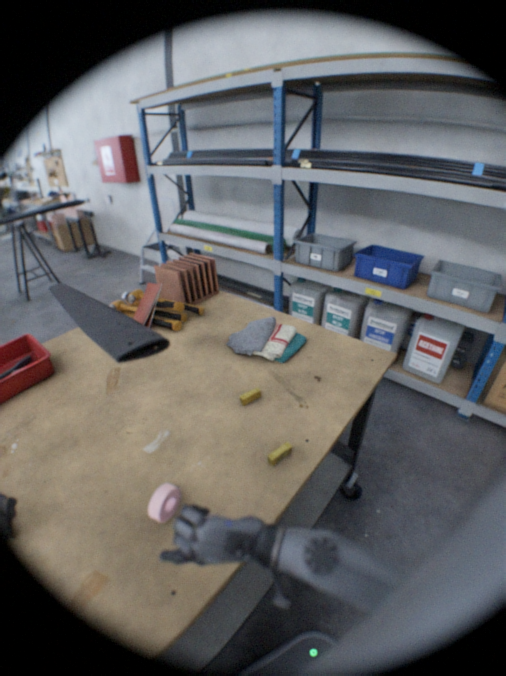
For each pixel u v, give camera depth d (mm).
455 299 1745
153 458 671
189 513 427
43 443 684
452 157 1804
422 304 1803
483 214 1856
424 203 2052
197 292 1332
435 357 1976
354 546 354
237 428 751
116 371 927
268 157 2138
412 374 2138
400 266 1857
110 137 3489
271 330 1019
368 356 1015
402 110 1833
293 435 735
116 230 4873
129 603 426
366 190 2253
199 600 442
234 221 2842
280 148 1866
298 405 820
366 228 2400
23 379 821
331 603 1121
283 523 1115
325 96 2070
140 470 643
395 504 1489
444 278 1726
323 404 824
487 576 84
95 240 4700
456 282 1696
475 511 127
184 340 1080
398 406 2078
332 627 1045
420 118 1762
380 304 2158
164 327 1155
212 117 2733
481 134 1635
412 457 1729
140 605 426
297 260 2307
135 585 452
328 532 371
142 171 3748
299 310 2514
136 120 3365
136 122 3381
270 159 2088
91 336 580
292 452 694
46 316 3106
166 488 544
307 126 2267
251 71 1734
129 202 4258
